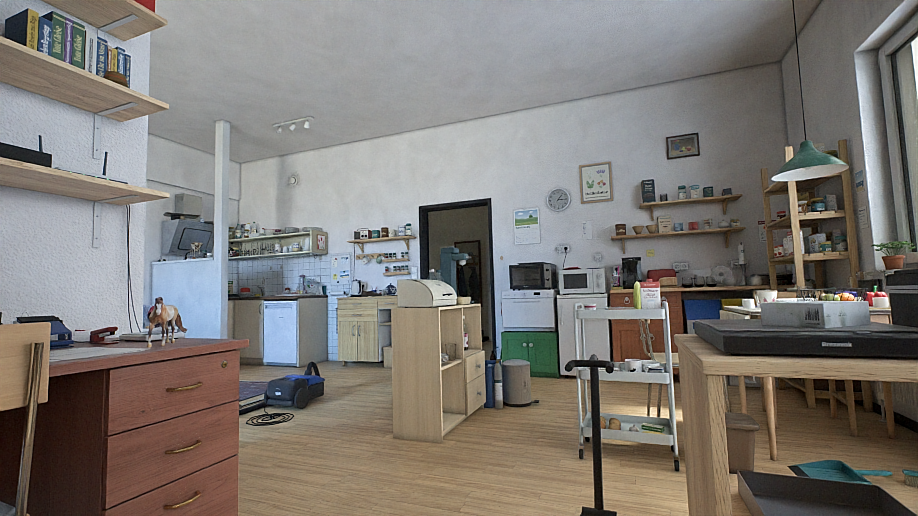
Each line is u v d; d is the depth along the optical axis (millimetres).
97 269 1706
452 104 4926
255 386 4291
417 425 2573
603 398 3452
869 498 876
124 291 1793
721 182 4305
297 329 5467
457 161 5409
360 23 3422
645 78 4444
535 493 1853
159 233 5603
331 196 6116
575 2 3245
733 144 4285
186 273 5247
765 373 648
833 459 2124
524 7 3286
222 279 5044
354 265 5899
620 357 4100
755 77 4248
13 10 1508
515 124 5151
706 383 684
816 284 3524
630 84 4565
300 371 5141
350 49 3777
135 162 1862
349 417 3109
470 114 5213
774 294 2218
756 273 4148
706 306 3945
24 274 1497
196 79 4213
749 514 868
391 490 1920
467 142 5373
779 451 2246
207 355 1371
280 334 5551
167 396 1246
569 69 4222
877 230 2806
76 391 1156
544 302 4369
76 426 1147
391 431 2759
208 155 6302
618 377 2169
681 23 3538
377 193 5828
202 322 5094
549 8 3305
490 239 5171
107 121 1768
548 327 4398
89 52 1548
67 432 1160
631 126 4656
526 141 5087
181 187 5916
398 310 2668
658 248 4485
